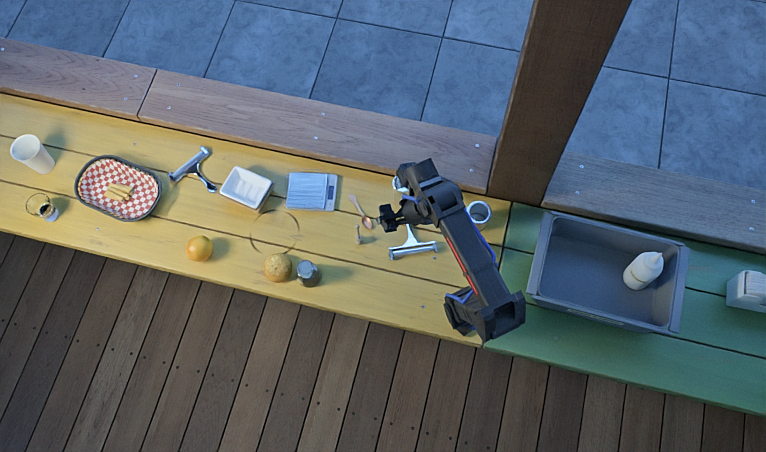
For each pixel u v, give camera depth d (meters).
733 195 1.667
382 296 1.666
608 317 1.514
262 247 1.730
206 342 2.613
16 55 1.933
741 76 2.939
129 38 3.177
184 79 1.874
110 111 1.857
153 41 3.163
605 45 1.112
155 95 1.859
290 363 2.566
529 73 1.233
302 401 2.512
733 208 1.654
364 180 1.787
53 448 2.492
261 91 1.847
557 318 1.625
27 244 2.804
